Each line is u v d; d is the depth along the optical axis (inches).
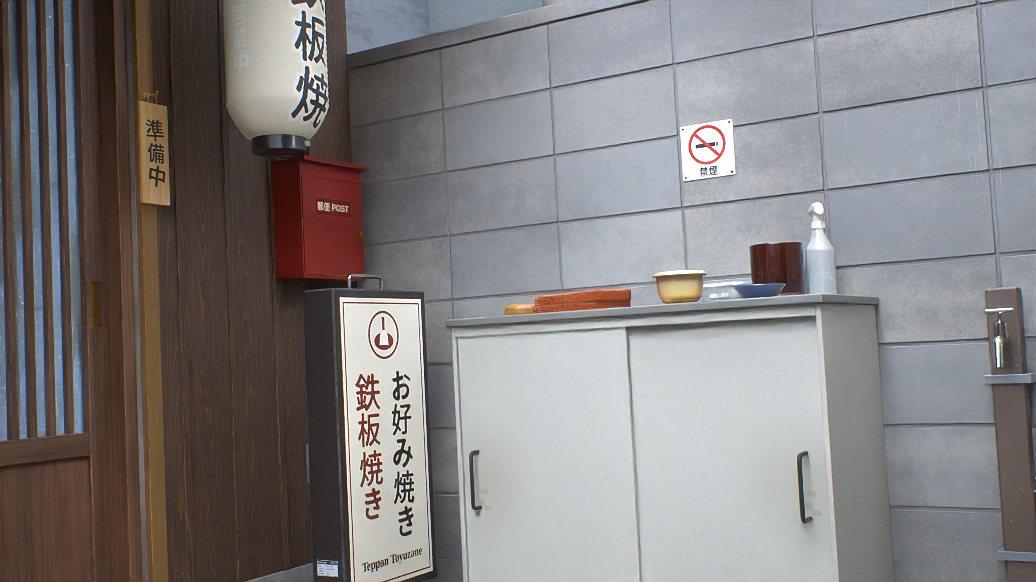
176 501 114.36
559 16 126.43
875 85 107.53
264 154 117.56
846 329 97.40
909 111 105.77
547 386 105.11
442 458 134.00
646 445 100.25
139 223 113.02
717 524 96.45
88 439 110.19
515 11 153.26
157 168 113.49
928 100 104.87
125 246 112.64
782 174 112.27
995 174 101.58
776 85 112.86
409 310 121.43
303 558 129.71
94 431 110.81
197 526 116.48
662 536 99.19
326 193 130.94
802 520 90.37
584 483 102.74
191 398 117.08
